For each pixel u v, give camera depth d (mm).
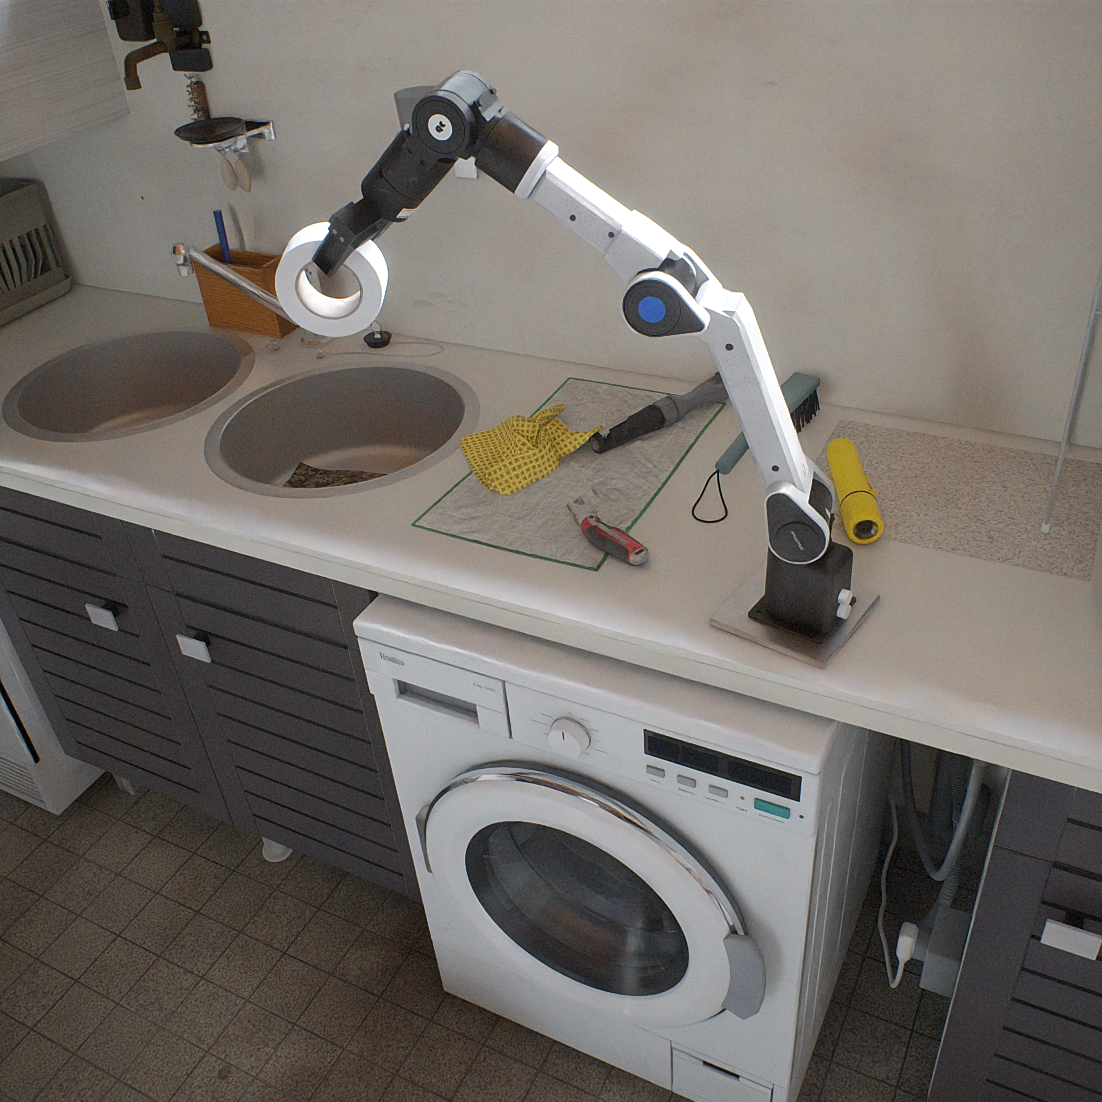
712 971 1355
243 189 1840
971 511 1363
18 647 2020
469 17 1536
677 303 1007
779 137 1430
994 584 1246
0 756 2220
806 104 1391
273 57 1725
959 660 1148
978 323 1445
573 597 1284
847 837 1474
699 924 1313
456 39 1564
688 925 1322
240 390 1792
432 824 1474
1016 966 1260
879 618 1213
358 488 1514
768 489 1109
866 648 1175
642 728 1226
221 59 1773
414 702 1408
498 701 1320
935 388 1523
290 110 1767
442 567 1352
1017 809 1129
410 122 1019
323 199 1837
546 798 1320
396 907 2023
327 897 2054
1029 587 1236
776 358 1612
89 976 1947
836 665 1157
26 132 1757
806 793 1162
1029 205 1335
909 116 1342
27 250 2126
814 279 1517
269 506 1496
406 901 2032
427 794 1527
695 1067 1606
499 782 1360
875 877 1998
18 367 1936
